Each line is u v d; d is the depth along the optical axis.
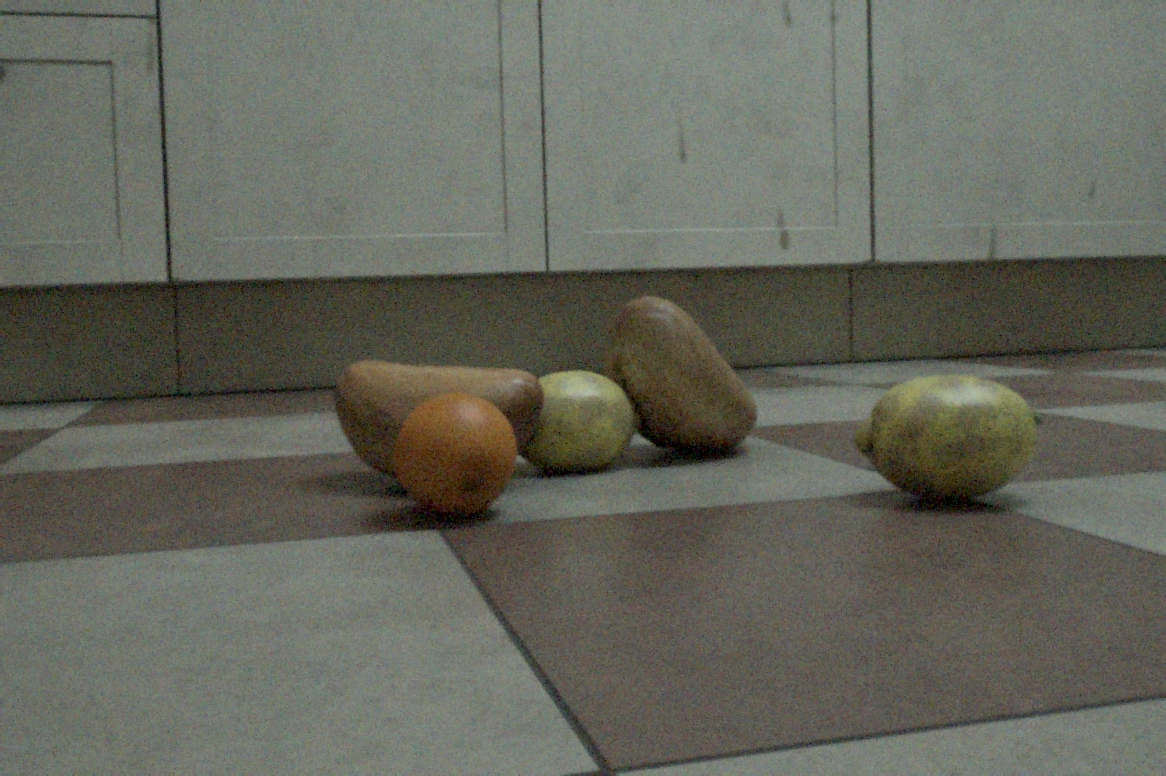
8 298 1.374
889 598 0.428
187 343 1.428
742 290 1.602
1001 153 1.618
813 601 0.427
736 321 1.602
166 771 0.291
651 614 0.417
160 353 1.418
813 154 1.553
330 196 1.402
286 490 0.708
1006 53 1.614
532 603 0.436
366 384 0.701
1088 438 0.825
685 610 0.421
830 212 1.562
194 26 1.354
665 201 1.505
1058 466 0.710
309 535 0.573
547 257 1.472
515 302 1.525
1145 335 1.760
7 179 1.312
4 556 0.546
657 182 1.501
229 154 1.372
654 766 0.285
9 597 0.469
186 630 0.414
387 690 0.345
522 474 0.742
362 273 1.412
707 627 0.399
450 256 1.437
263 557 0.527
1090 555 0.484
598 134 1.480
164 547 0.555
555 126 1.463
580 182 1.474
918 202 1.590
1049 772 0.275
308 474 0.769
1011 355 1.699
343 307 1.472
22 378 1.381
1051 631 0.383
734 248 1.528
